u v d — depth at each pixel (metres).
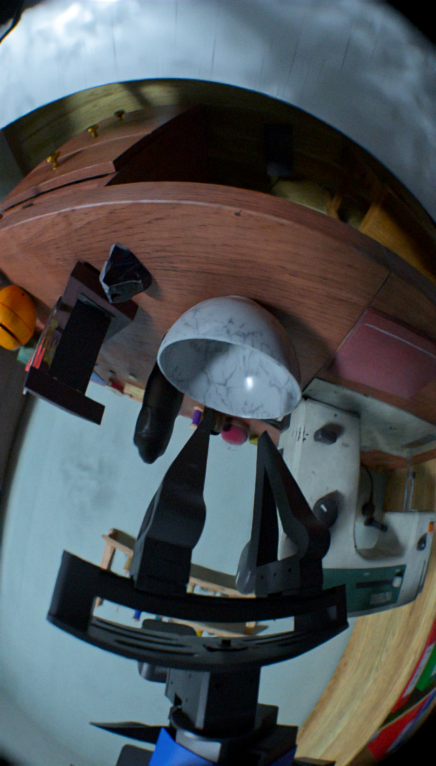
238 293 0.185
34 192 0.278
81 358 0.227
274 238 0.128
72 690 0.296
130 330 0.308
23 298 0.293
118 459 0.624
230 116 0.475
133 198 0.135
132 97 0.453
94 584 0.051
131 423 0.660
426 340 0.113
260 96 0.382
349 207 0.564
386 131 0.072
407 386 0.170
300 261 0.134
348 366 0.196
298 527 0.088
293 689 0.293
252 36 0.059
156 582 0.059
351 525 0.215
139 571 0.059
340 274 0.126
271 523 0.119
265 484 0.127
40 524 0.554
